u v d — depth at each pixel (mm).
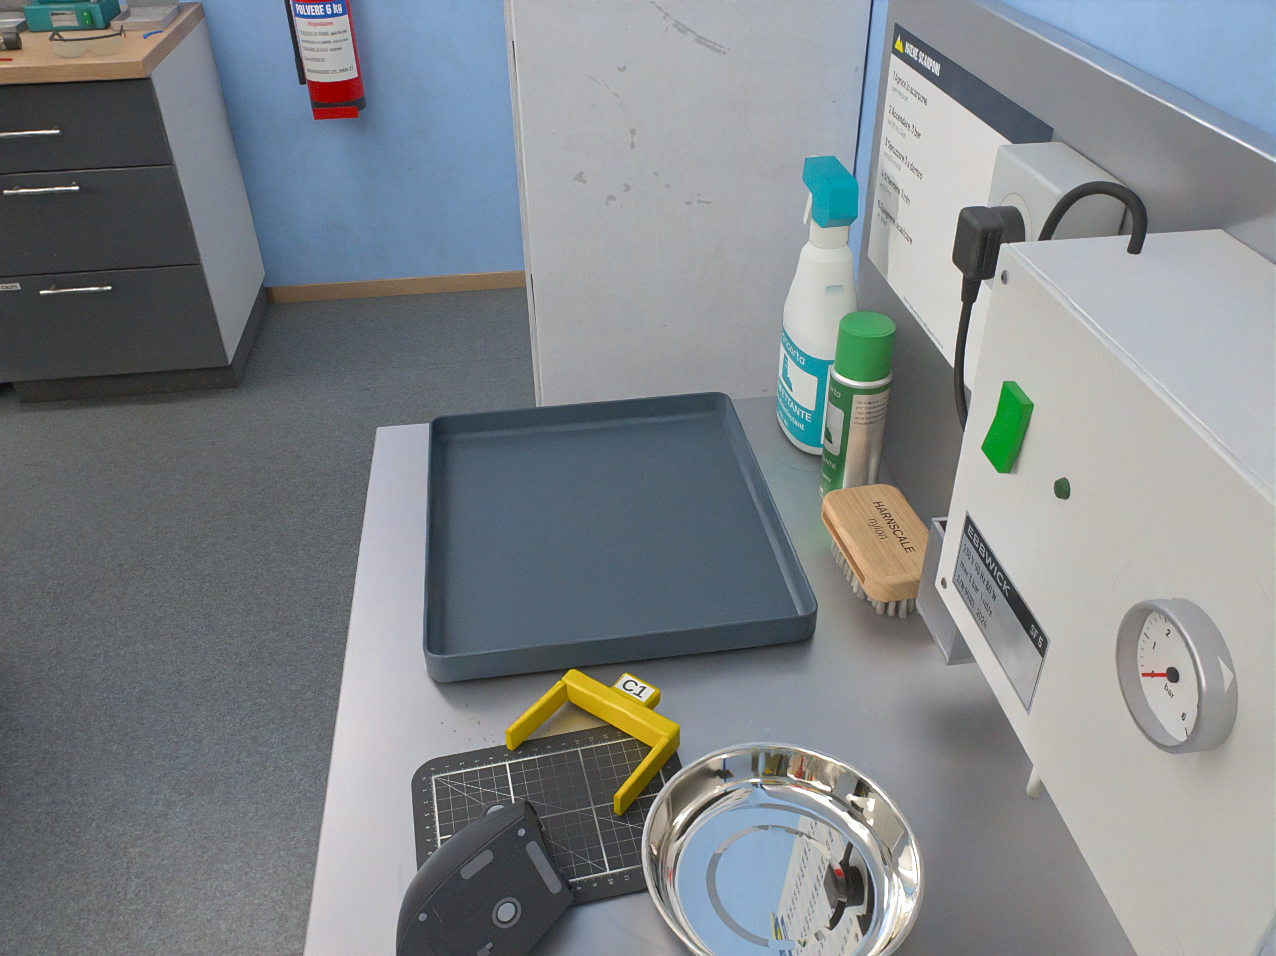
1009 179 623
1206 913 377
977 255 611
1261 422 362
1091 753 448
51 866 1700
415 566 899
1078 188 492
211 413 2843
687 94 1027
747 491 975
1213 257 475
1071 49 626
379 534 936
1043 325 458
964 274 626
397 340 3175
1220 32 526
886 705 763
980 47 738
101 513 2480
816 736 740
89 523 2448
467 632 826
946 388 850
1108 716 432
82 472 2621
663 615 839
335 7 2795
